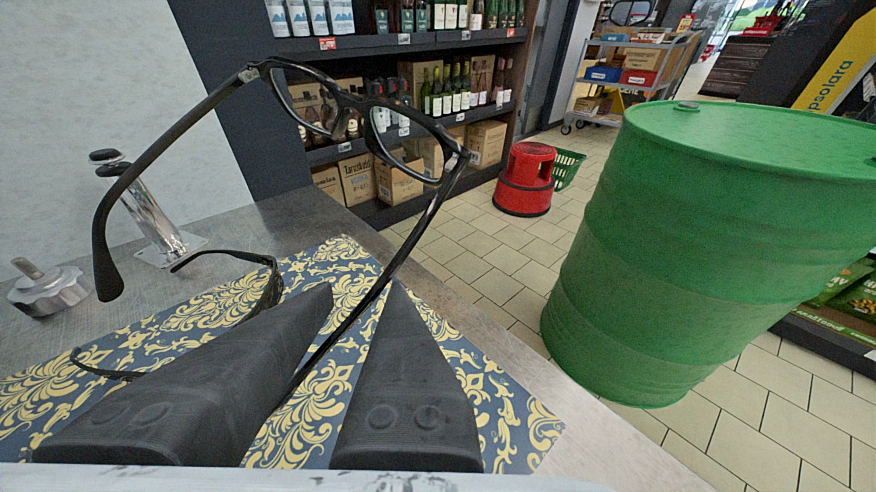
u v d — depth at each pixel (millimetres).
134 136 337
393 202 1864
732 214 594
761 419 1024
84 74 292
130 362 240
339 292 299
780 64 4051
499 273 1608
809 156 578
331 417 206
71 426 52
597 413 208
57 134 300
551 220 2019
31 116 284
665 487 175
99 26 284
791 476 898
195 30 850
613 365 977
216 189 417
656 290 769
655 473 181
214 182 411
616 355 952
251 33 933
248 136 1066
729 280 664
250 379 70
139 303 290
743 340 787
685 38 2589
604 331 937
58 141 302
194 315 277
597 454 189
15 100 274
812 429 998
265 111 1062
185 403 57
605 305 906
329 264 333
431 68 1798
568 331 1084
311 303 105
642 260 764
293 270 325
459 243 1821
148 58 315
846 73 2304
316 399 216
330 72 1612
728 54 4656
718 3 6933
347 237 373
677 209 660
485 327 266
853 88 2120
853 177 486
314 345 251
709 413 1040
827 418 1025
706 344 797
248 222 403
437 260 1696
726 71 4746
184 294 300
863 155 581
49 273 283
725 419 1025
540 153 1857
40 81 278
